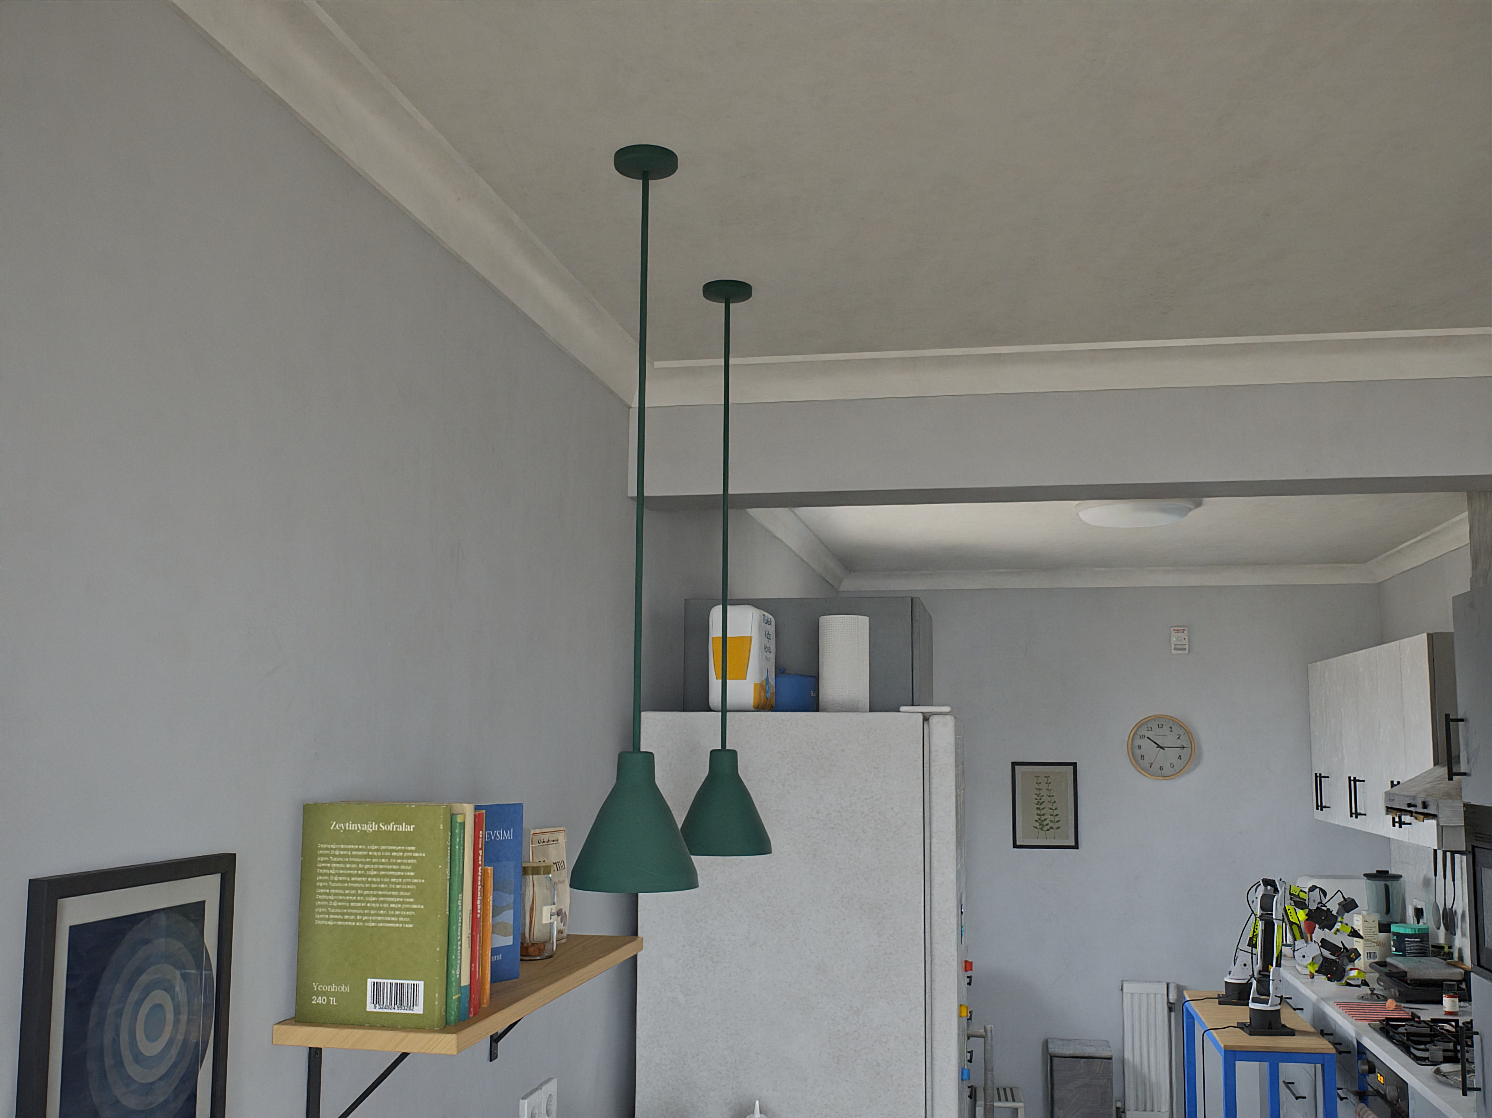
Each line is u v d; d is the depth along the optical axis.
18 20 1.179
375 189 1.864
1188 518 5.095
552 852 2.240
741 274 2.459
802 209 2.155
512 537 2.363
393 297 1.915
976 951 6.512
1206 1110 6.243
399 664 1.915
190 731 1.420
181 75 1.420
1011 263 2.392
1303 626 6.427
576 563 2.712
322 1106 1.674
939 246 2.312
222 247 1.493
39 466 1.202
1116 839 6.461
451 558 2.102
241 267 1.530
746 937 2.836
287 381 1.627
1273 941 4.474
